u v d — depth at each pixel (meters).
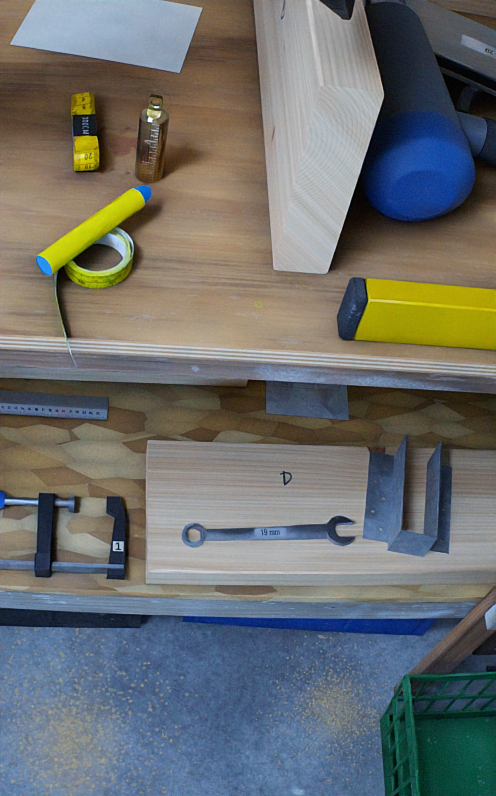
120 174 0.822
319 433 1.408
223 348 0.735
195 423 1.390
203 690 1.445
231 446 1.323
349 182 0.700
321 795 1.375
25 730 1.372
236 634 1.503
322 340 0.750
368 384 0.837
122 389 1.405
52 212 0.788
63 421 1.362
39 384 1.391
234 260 0.784
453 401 1.473
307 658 1.496
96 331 0.727
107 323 0.732
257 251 0.793
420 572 1.255
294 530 1.257
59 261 0.722
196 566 1.219
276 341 0.744
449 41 0.925
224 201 0.820
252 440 1.387
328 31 0.658
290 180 0.720
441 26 0.939
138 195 0.765
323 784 1.385
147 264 0.770
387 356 0.750
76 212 0.791
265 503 1.282
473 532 1.298
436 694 1.486
